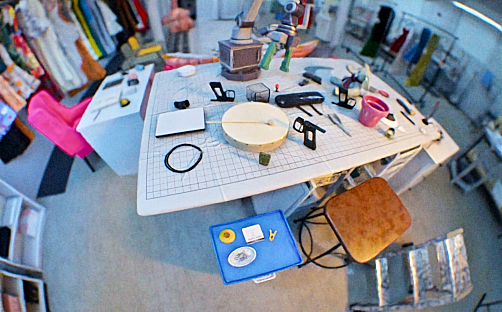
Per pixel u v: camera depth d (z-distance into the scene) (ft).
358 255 2.008
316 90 3.157
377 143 2.363
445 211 4.533
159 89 3.066
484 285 2.019
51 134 3.296
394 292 3.107
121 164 4.775
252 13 2.146
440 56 10.830
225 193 1.828
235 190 1.853
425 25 10.663
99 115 3.556
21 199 2.863
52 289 2.399
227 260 2.092
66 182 4.850
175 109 2.668
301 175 1.990
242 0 18.741
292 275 3.722
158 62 11.043
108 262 3.495
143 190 1.791
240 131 2.156
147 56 8.381
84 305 2.479
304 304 3.226
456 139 7.389
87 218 4.187
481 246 3.202
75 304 2.395
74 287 2.732
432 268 3.304
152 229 4.288
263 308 3.189
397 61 8.602
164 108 2.687
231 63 2.917
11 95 2.418
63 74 5.264
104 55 8.718
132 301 2.951
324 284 3.530
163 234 4.235
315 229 4.488
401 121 2.782
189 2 24.894
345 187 4.796
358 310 2.822
